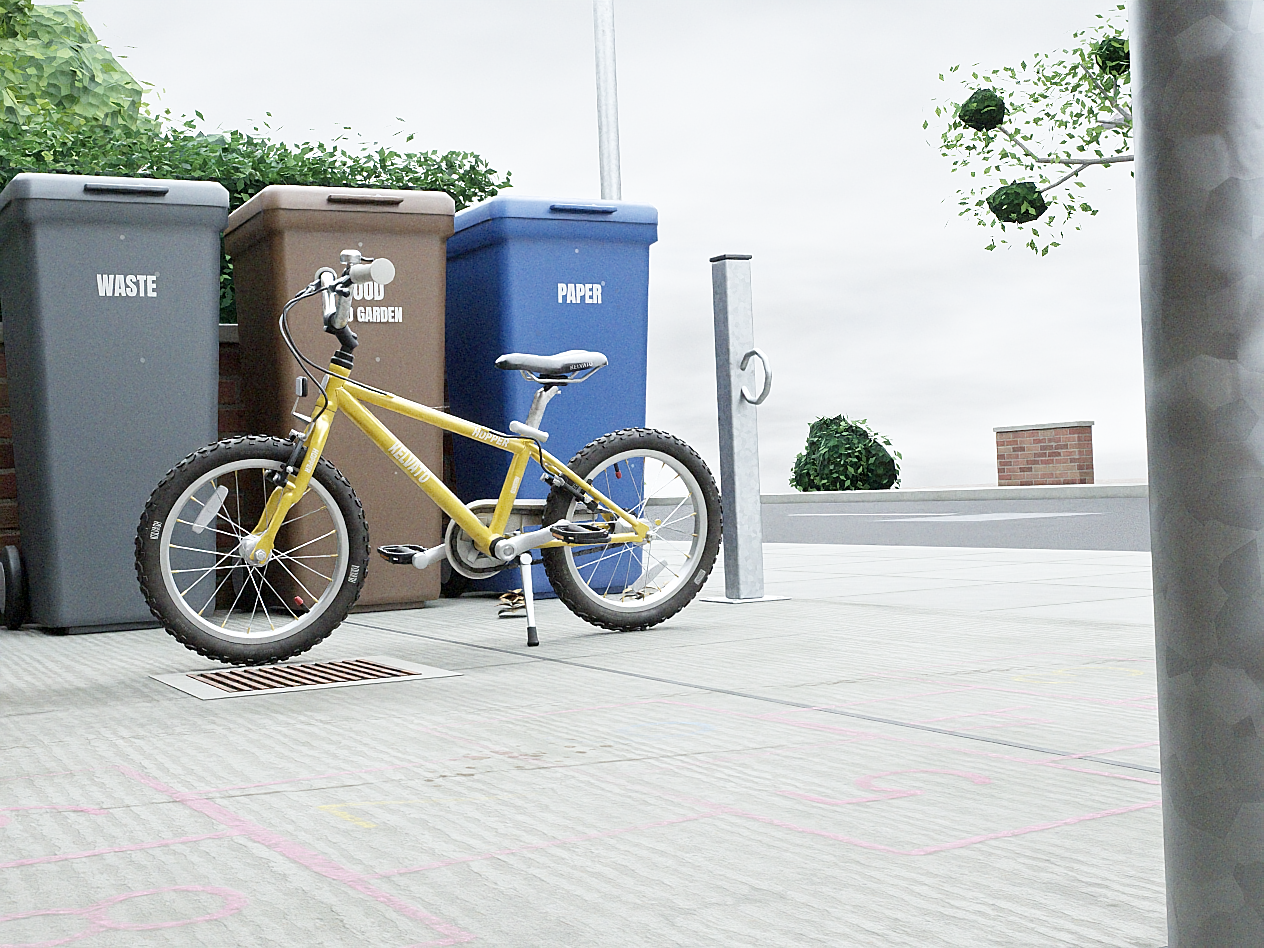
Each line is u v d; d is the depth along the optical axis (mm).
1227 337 440
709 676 2386
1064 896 1082
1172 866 458
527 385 4123
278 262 3837
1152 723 1785
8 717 2253
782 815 1380
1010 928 1012
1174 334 448
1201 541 444
